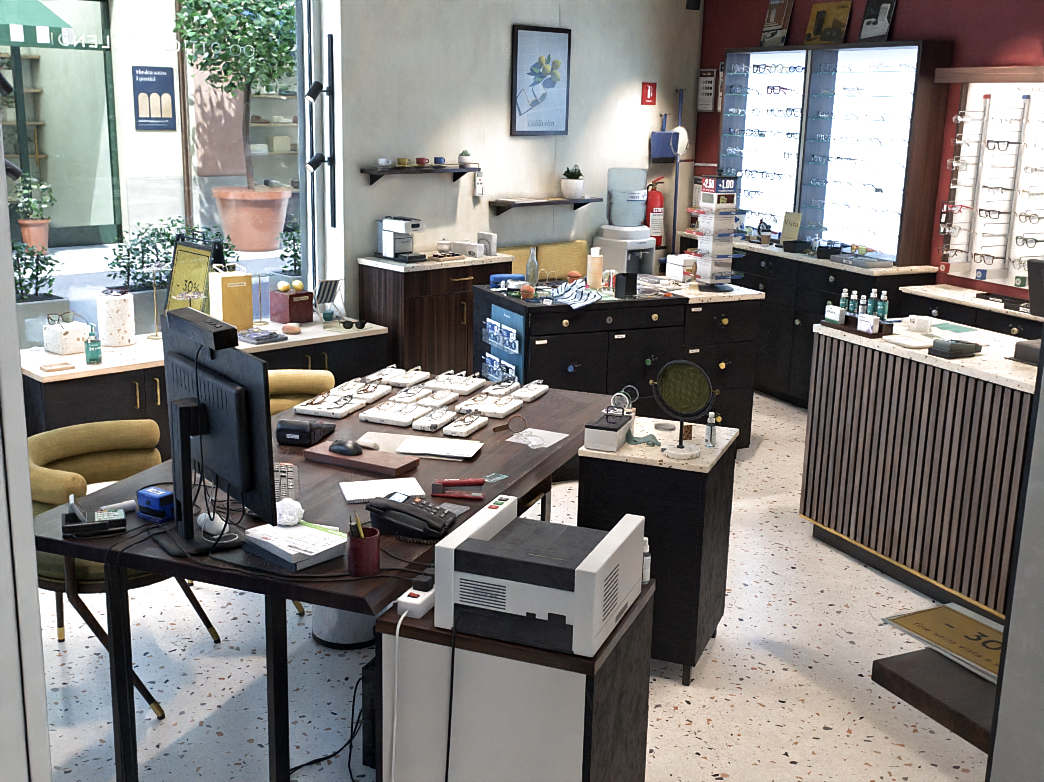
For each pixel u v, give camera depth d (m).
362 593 2.587
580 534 2.709
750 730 3.530
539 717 2.480
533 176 7.651
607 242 7.998
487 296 5.782
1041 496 1.060
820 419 4.925
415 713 2.593
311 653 3.939
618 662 2.583
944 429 4.323
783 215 7.815
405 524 2.909
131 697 2.996
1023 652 1.093
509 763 2.532
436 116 7.014
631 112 8.178
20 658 0.621
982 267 6.376
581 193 7.745
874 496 4.687
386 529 2.925
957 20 6.421
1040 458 1.058
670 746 3.431
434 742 2.591
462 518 3.057
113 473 3.834
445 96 7.032
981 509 4.185
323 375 4.576
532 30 7.379
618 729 2.648
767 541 5.041
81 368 5.422
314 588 2.609
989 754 1.183
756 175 8.013
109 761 3.290
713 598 3.910
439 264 6.681
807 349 7.062
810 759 3.385
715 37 8.392
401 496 3.055
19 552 0.597
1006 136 6.166
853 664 3.961
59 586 3.431
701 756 3.384
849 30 7.171
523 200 7.398
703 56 8.540
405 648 2.566
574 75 7.734
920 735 3.531
